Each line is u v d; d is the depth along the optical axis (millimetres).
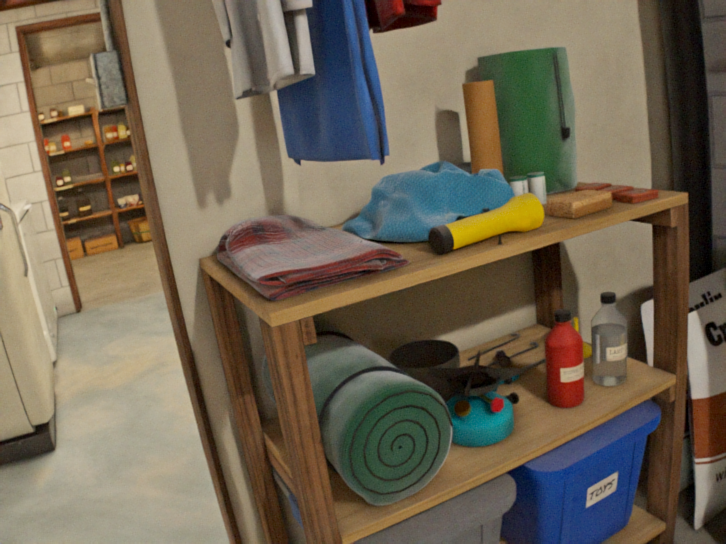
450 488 980
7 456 2216
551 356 1142
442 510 1052
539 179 1182
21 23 3711
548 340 1147
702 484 1359
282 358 812
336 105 935
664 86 1667
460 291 1467
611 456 1194
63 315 4172
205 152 1159
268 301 845
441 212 1053
